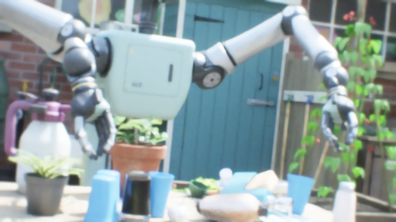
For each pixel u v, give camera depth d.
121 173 1.676
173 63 2.067
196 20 5.036
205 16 5.059
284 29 2.131
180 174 5.077
